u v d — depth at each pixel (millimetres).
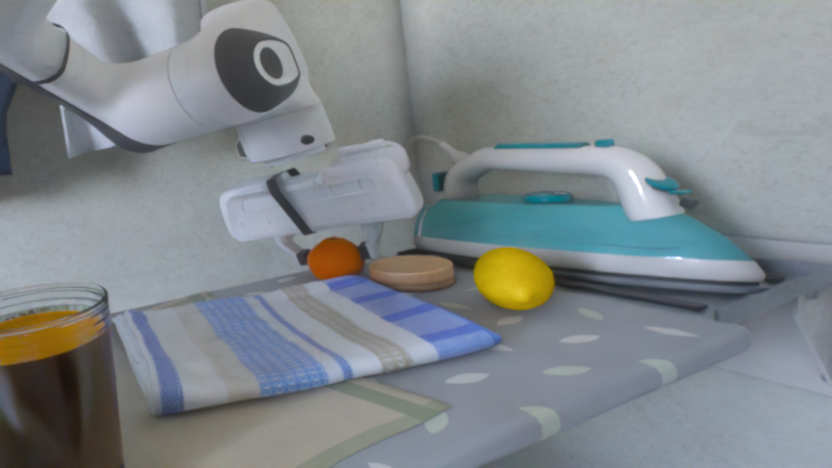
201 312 460
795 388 529
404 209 514
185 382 324
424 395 315
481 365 345
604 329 379
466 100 796
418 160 900
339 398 321
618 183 486
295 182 556
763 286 424
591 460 731
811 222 496
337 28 828
